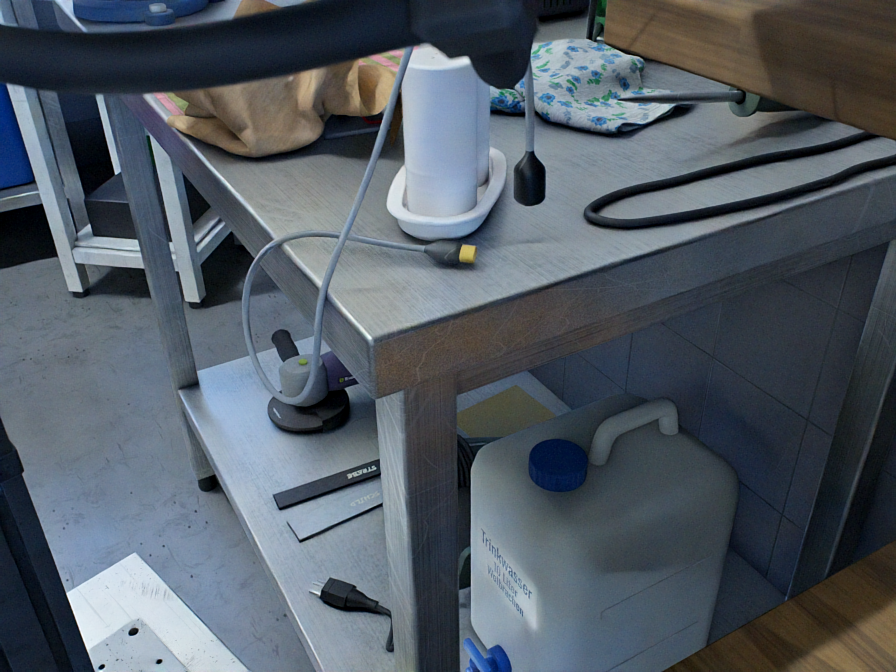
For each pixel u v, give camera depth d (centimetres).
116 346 200.7
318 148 66.2
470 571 105.4
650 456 87.4
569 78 71.5
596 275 49.4
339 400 137.9
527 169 40.4
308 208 56.9
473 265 49.8
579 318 50.4
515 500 83.7
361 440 133.1
